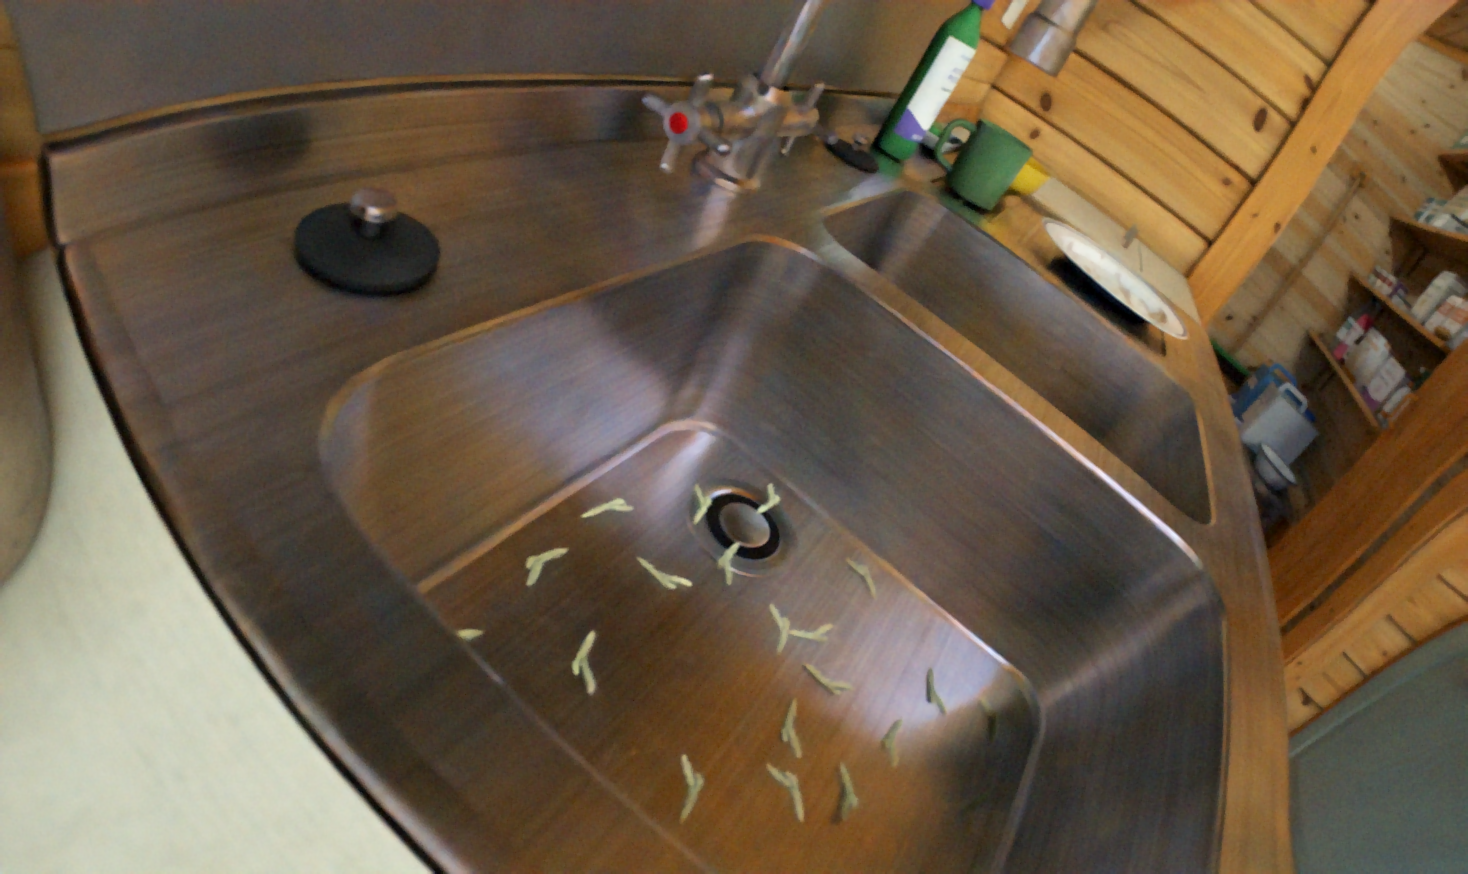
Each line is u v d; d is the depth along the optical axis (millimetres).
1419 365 1800
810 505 535
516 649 350
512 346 301
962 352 462
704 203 461
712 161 495
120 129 196
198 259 229
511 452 357
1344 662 1327
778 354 514
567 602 385
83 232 199
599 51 416
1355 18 939
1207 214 1273
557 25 372
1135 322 801
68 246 195
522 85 374
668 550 445
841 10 634
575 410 392
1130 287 904
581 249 351
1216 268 1284
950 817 373
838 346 489
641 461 495
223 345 209
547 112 402
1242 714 294
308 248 254
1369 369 1967
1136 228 1163
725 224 450
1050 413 454
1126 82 1274
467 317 275
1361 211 2294
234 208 259
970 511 475
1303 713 1425
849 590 486
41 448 130
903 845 348
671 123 416
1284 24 1033
